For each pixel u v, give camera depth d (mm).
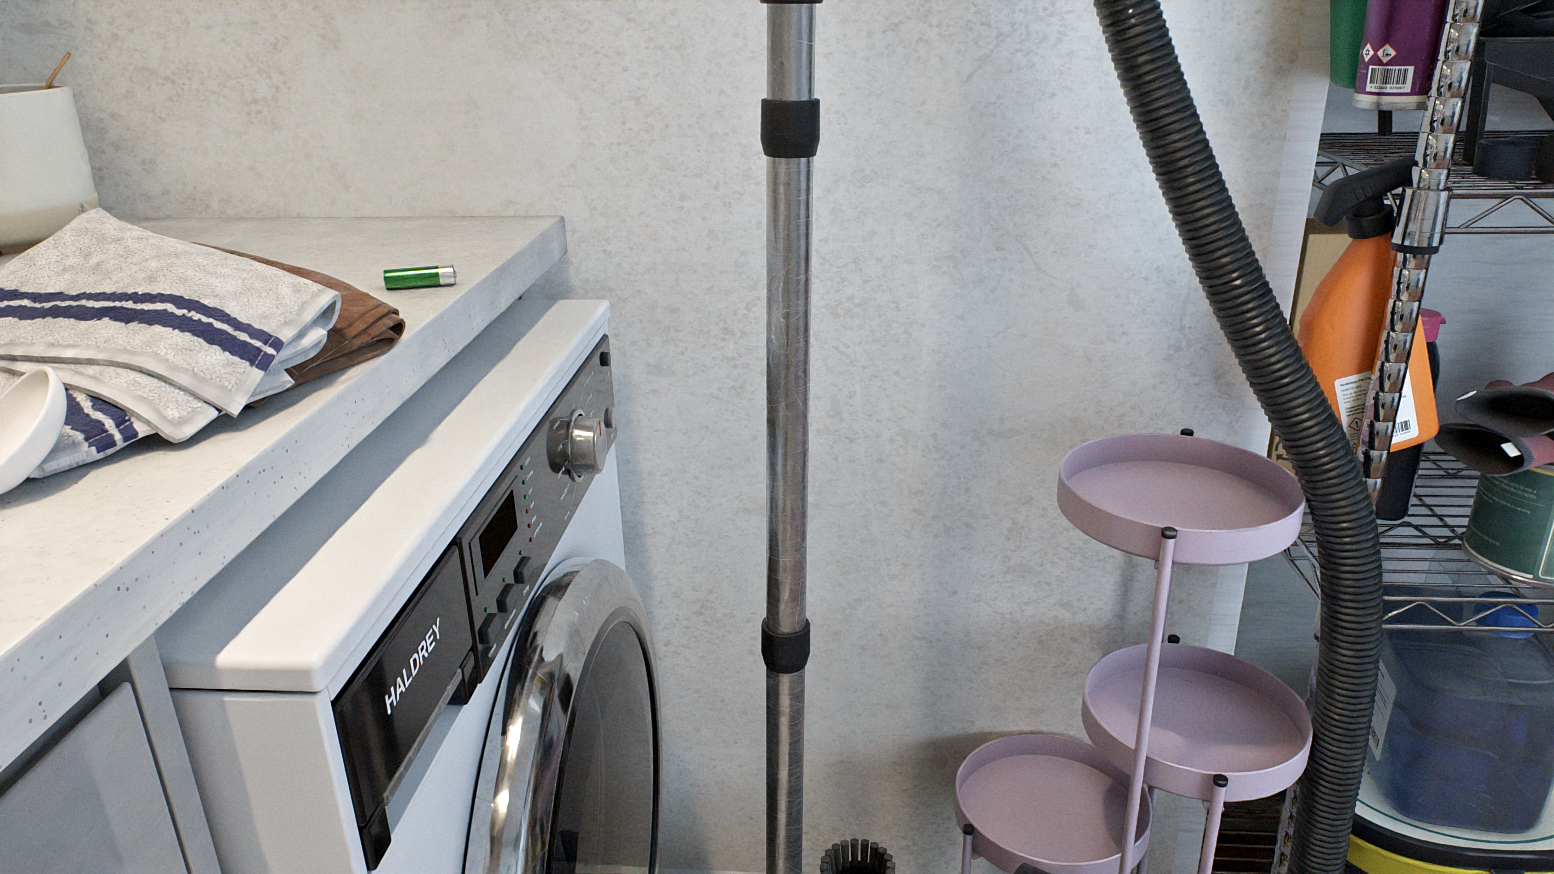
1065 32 942
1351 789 967
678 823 1321
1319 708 953
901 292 1043
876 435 1102
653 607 1204
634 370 1096
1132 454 1026
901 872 1322
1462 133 1113
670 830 1326
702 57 974
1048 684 1200
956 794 1133
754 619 1199
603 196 1030
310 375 609
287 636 502
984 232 1014
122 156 1054
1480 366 1265
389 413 662
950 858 1307
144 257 586
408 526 602
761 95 983
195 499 474
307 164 1042
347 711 513
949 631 1184
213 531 484
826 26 956
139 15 1001
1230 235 815
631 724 1051
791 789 916
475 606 681
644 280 1059
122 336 542
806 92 707
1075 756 1214
